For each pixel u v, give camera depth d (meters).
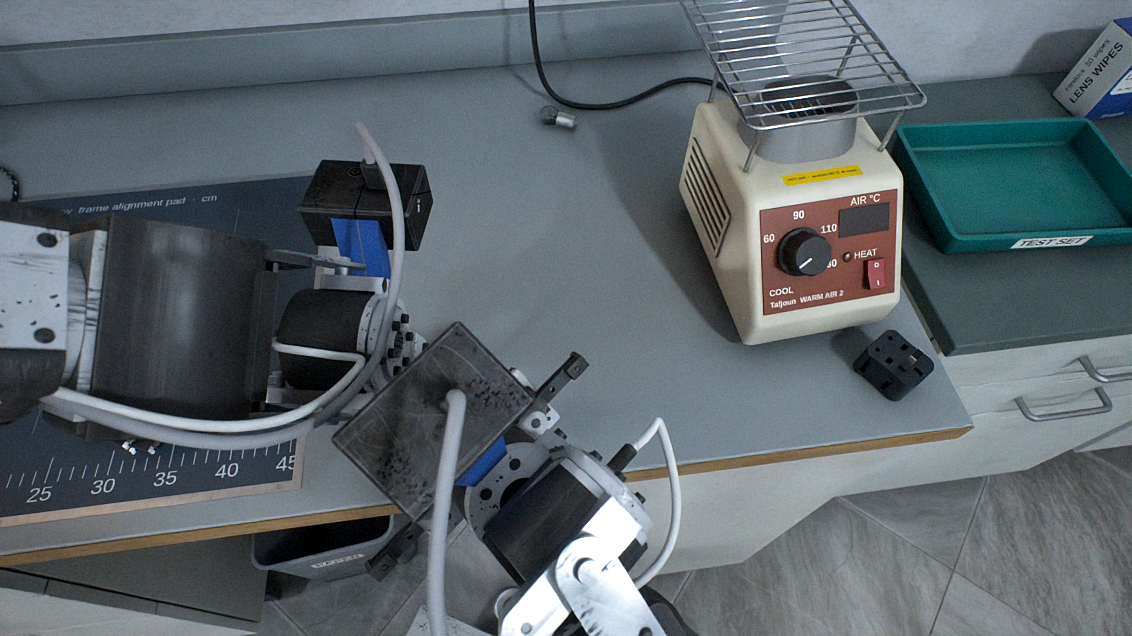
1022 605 1.249
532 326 0.580
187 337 0.246
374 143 0.303
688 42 0.802
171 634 1.017
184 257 0.244
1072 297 0.697
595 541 0.221
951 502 1.362
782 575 1.279
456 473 0.229
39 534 0.475
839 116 0.461
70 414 0.224
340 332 0.306
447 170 0.692
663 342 0.571
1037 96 0.889
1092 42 0.915
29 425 0.524
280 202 0.664
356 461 0.222
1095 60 0.821
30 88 0.734
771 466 0.626
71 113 0.742
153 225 0.239
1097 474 1.398
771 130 0.497
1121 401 0.970
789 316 0.523
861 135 0.529
